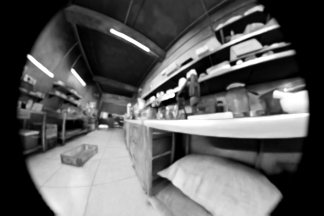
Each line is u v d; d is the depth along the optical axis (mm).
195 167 274
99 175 416
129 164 825
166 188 347
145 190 382
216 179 166
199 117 186
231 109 298
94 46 942
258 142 205
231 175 141
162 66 1721
